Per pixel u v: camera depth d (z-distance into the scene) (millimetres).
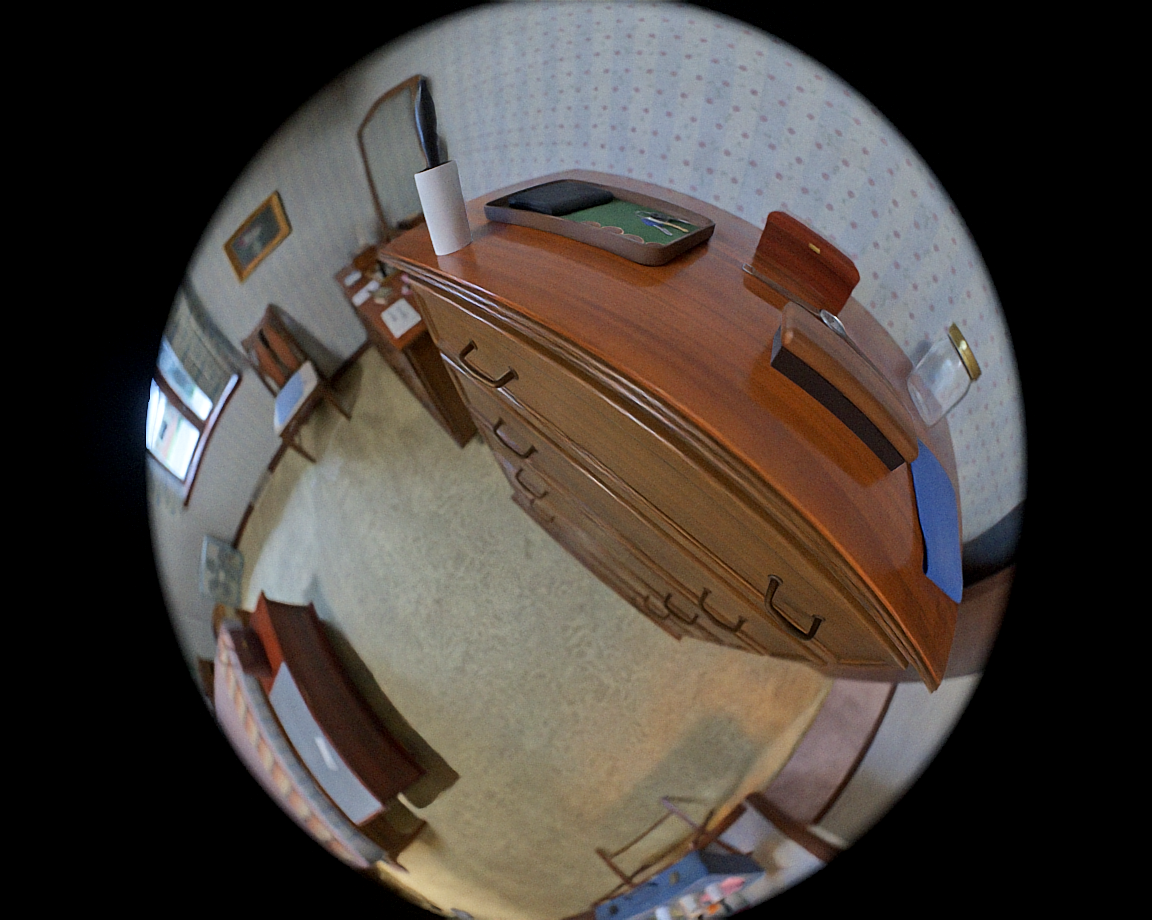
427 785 711
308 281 1021
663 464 238
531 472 632
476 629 1139
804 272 235
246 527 1158
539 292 190
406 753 726
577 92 255
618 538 492
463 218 209
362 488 1388
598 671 1084
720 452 146
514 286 195
